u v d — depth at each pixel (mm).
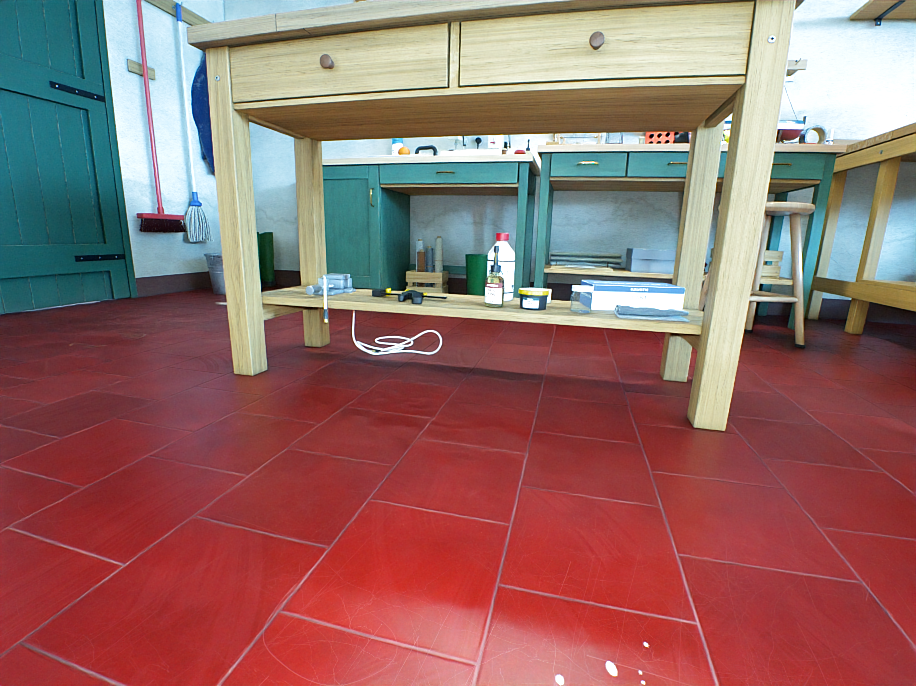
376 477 658
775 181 1846
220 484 624
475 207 2650
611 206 2459
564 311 1001
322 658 368
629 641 392
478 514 576
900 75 1988
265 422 838
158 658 359
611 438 810
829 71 2059
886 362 1413
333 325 1763
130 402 912
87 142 2067
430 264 2608
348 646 380
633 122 994
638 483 659
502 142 2292
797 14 2038
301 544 508
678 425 875
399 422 857
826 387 1136
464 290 2786
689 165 1062
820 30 2029
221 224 1028
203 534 518
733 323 802
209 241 2846
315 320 1390
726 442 802
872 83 2025
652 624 410
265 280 2999
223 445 741
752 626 407
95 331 1552
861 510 593
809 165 1782
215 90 954
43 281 1942
